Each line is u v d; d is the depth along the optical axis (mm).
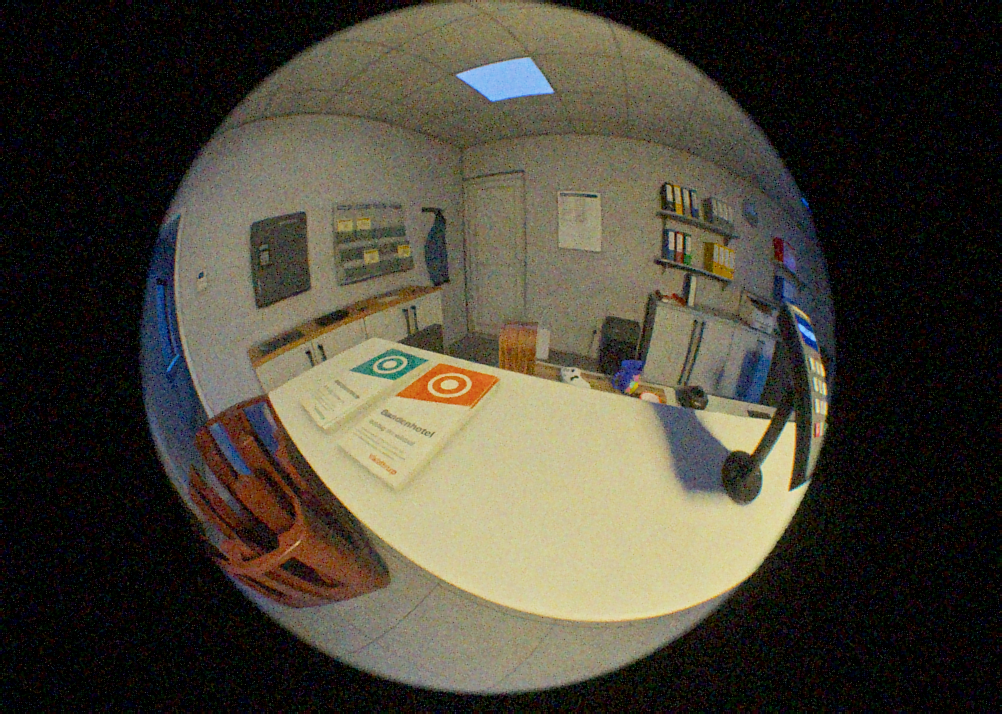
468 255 3157
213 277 599
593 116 1266
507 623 448
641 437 223
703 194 1309
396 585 618
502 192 2613
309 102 492
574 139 1804
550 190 2239
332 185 1263
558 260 2542
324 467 188
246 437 485
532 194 2353
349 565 372
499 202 2690
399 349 462
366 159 1420
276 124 440
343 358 428
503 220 2770
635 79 429
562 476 194
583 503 163
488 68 709
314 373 370
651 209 1777
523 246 2759
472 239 3055
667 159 1365
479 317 3495
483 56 551
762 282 1164
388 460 200
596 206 2070
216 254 569
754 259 1157
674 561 75
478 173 2512
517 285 3017
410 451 214
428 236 2383
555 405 295
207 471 567
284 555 186
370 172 1522
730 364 1471
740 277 1394
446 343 3110
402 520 151
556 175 2124
